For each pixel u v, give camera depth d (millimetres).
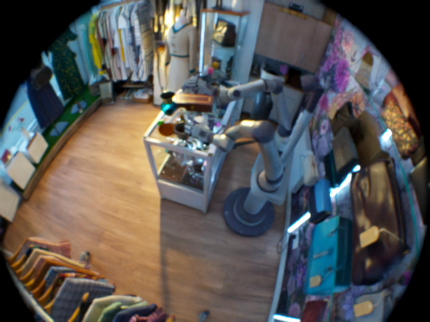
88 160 2233
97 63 2059
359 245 496
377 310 327
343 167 676
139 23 1613
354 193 607
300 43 1486
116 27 1548
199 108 1397
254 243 1887
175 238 1861
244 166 2328
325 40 1323
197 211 2014
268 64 2254
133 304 1138
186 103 1359
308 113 865
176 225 1925
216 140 1019
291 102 2348
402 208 401
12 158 1482
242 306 1577
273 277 1724
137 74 2253
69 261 1029
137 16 1467
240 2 1049
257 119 2362
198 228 1928
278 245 1887
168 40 1493
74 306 724
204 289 1642
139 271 1669
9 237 1534
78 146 2344
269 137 753
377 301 344
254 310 1559
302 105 2193
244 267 1765
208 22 1537
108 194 2026
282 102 1054
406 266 380
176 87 1994
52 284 622
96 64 2110
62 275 698
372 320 325
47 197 1920
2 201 1410
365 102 829
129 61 2060
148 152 1381
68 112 2539
